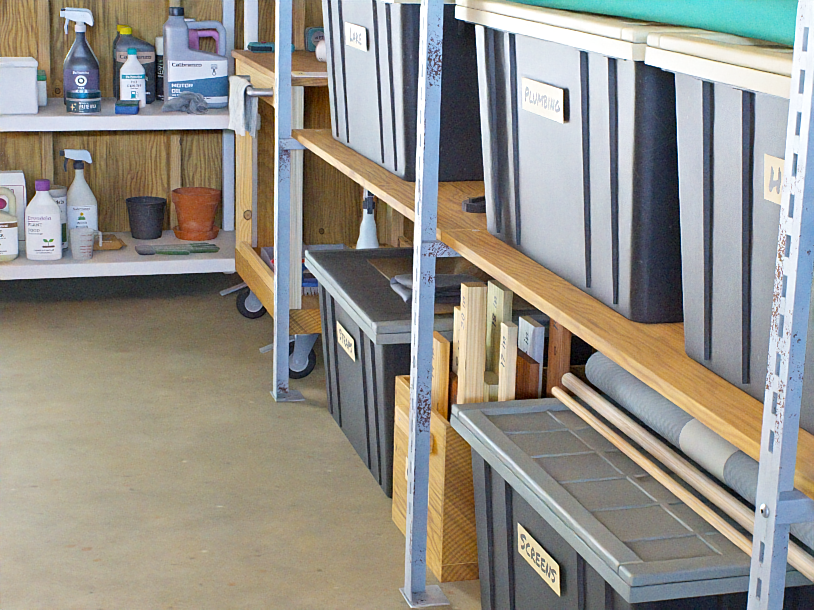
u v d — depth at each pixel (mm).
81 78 4804
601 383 2710
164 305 4848
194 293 5007
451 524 2883
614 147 2095
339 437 3688
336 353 3668
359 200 5502
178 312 4770
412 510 2779
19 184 4823
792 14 1727
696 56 1807
